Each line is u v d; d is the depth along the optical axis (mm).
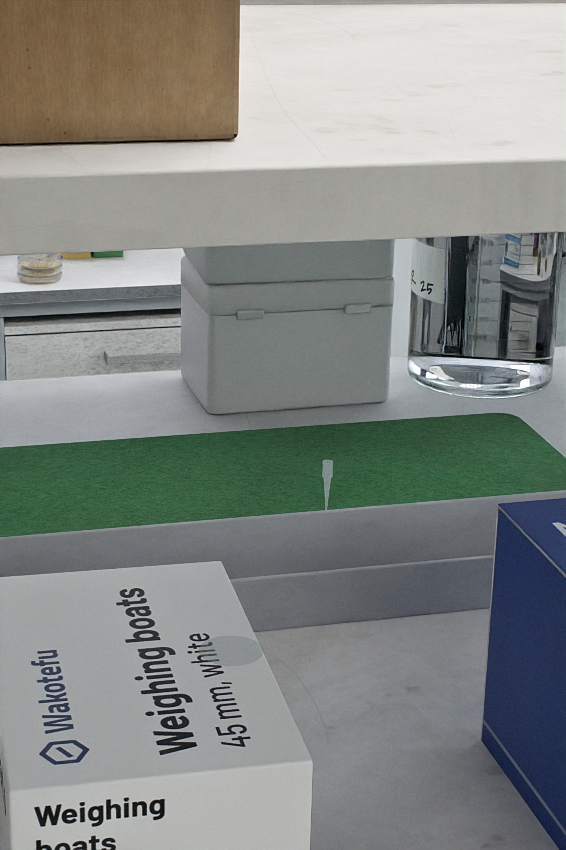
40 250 400
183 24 423
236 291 1079
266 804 565
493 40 632
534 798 679
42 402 1121
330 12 701
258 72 546
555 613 646
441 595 843
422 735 736
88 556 865
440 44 618
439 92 518
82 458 1019
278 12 697
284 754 567
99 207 400
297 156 421
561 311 6520
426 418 1099
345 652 805
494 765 714
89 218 401
